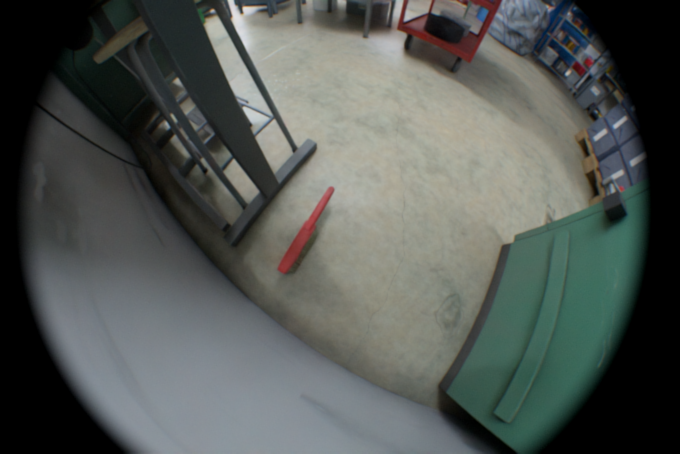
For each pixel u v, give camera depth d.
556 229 0.323
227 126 0.298
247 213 0.561
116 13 0.246
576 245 0.235
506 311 0.372
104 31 0.226
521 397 0.156
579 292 0.178
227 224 0.525
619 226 0.120
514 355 0.255
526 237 0.448
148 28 0.104
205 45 0.169
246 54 0.304
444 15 0.822
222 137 0.309
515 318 0.326
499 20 1.197
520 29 1.070
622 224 0.113
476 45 0.643
